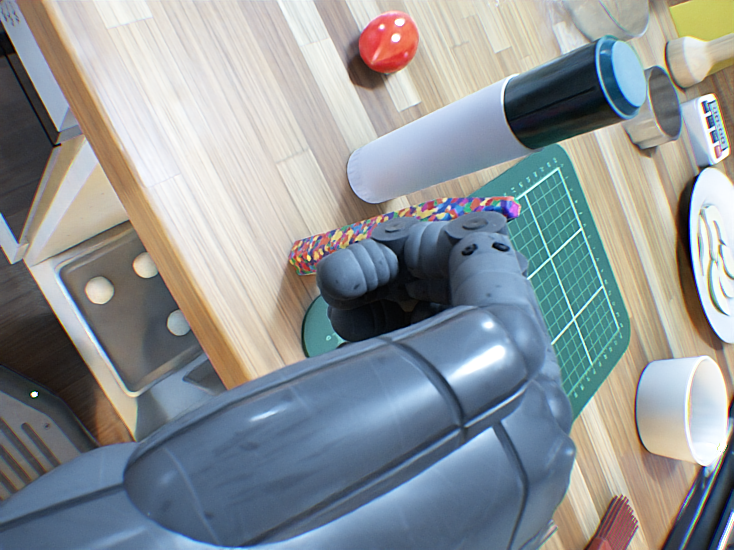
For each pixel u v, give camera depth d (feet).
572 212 1.331
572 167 1.353
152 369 3.274
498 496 0.282
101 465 0.244
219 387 3.209
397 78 1.039
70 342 3.296
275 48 0.884
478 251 0.363
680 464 1.588
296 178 0.884
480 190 1.132
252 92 0.851
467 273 0.347
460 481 0.275
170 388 3.331
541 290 1.222
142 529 0.218
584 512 1.263
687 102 1.838
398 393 0.256
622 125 1.564
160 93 0.762
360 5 1.004
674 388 1.361
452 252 0.391
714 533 1.687
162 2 0.775
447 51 1.134
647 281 1.553
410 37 0.934
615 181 1.499
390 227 0.437
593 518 1.284
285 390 0.255
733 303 1.888
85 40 0.705
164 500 0.224
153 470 0.232
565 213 1.312
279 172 0.866
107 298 3.089
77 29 0.700
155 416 3.257
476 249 0.365
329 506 0.243
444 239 0.406
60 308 3.004
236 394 0.258
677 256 1.697
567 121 0.621
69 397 3.257
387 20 0.923
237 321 0.799
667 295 1.625
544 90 0.621
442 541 0.270
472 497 0.276
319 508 0.241
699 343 1.742
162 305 3.352
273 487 0.232
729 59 4.226
